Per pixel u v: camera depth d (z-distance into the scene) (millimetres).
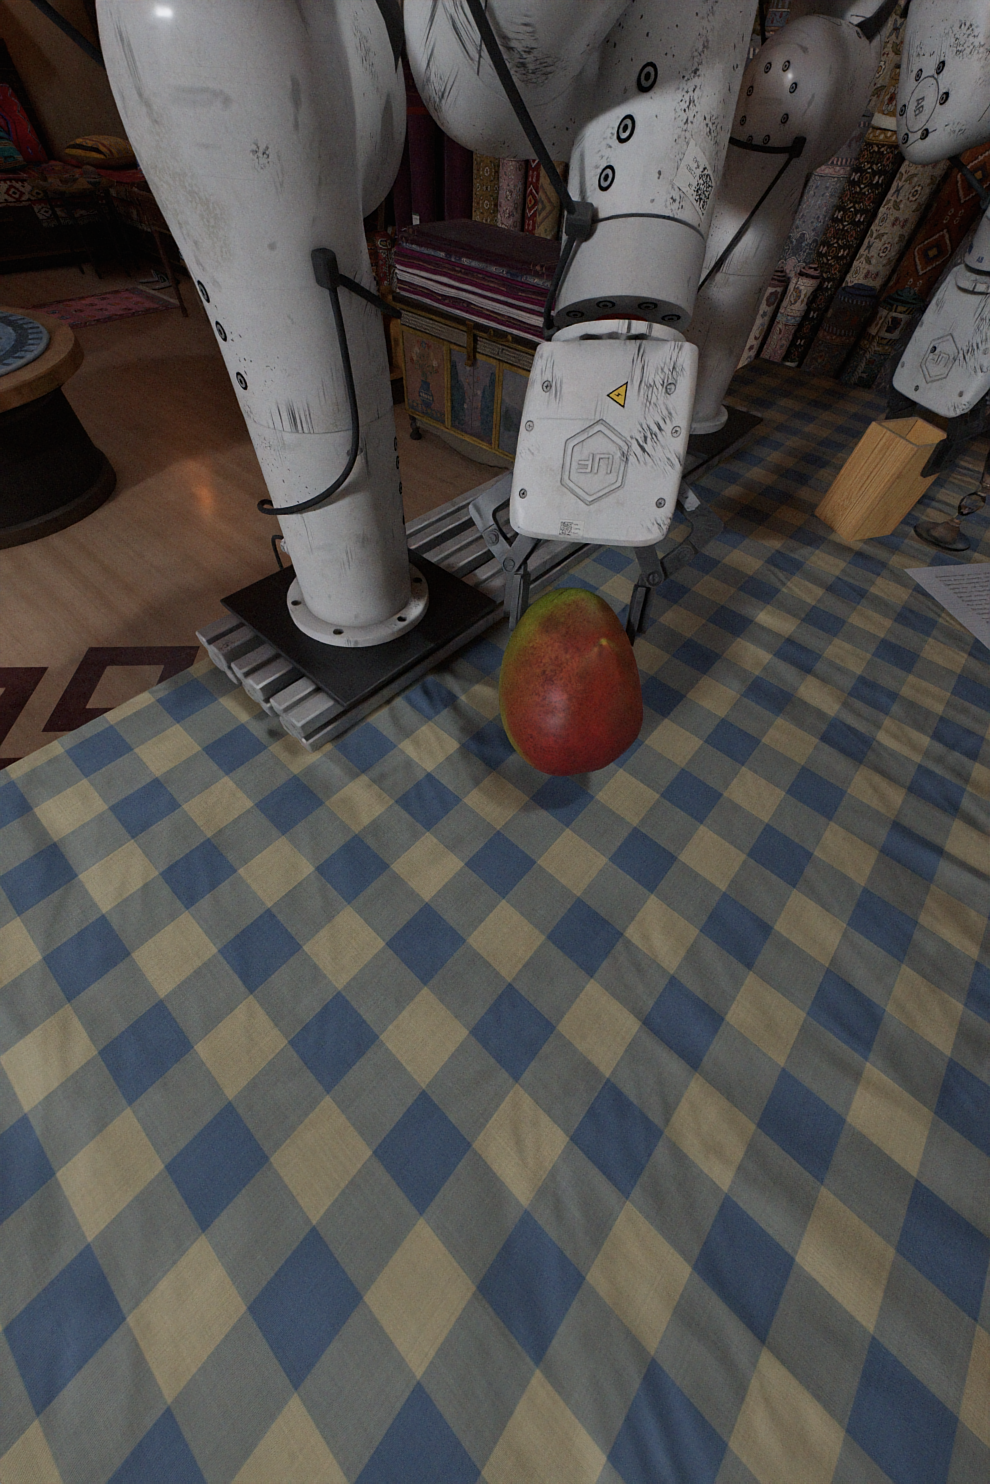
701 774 397
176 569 1717
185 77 171
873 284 1390
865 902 341
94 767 374
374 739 402
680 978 307
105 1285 221
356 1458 197
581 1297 226
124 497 1962
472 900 329
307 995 292
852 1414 210
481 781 383
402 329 2014
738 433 665
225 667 415
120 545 1781
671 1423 206
